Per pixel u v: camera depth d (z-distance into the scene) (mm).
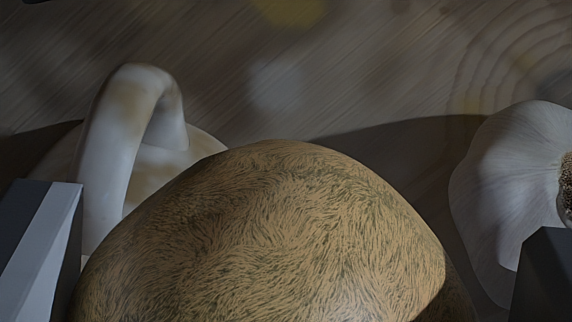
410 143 389
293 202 133
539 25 367
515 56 372
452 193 352
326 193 135
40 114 405
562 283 133
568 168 346
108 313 130
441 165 391
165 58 390
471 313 146
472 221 345
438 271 140
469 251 350
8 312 113
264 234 130
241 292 126
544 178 345
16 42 396
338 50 380
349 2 373
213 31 384
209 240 130
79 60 395
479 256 346
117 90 323
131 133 317
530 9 365
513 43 370
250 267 127
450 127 385
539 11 365
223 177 138
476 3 367
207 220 133
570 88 374
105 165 314
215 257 128
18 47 396
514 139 353
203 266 128
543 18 366
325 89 386
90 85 398
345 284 129
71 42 393
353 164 144
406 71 379
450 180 356
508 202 342
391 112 386
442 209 398
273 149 144
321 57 382
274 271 127
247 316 125
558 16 365
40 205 138
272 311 126
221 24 382
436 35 373
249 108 393
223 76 389
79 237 148
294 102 390
